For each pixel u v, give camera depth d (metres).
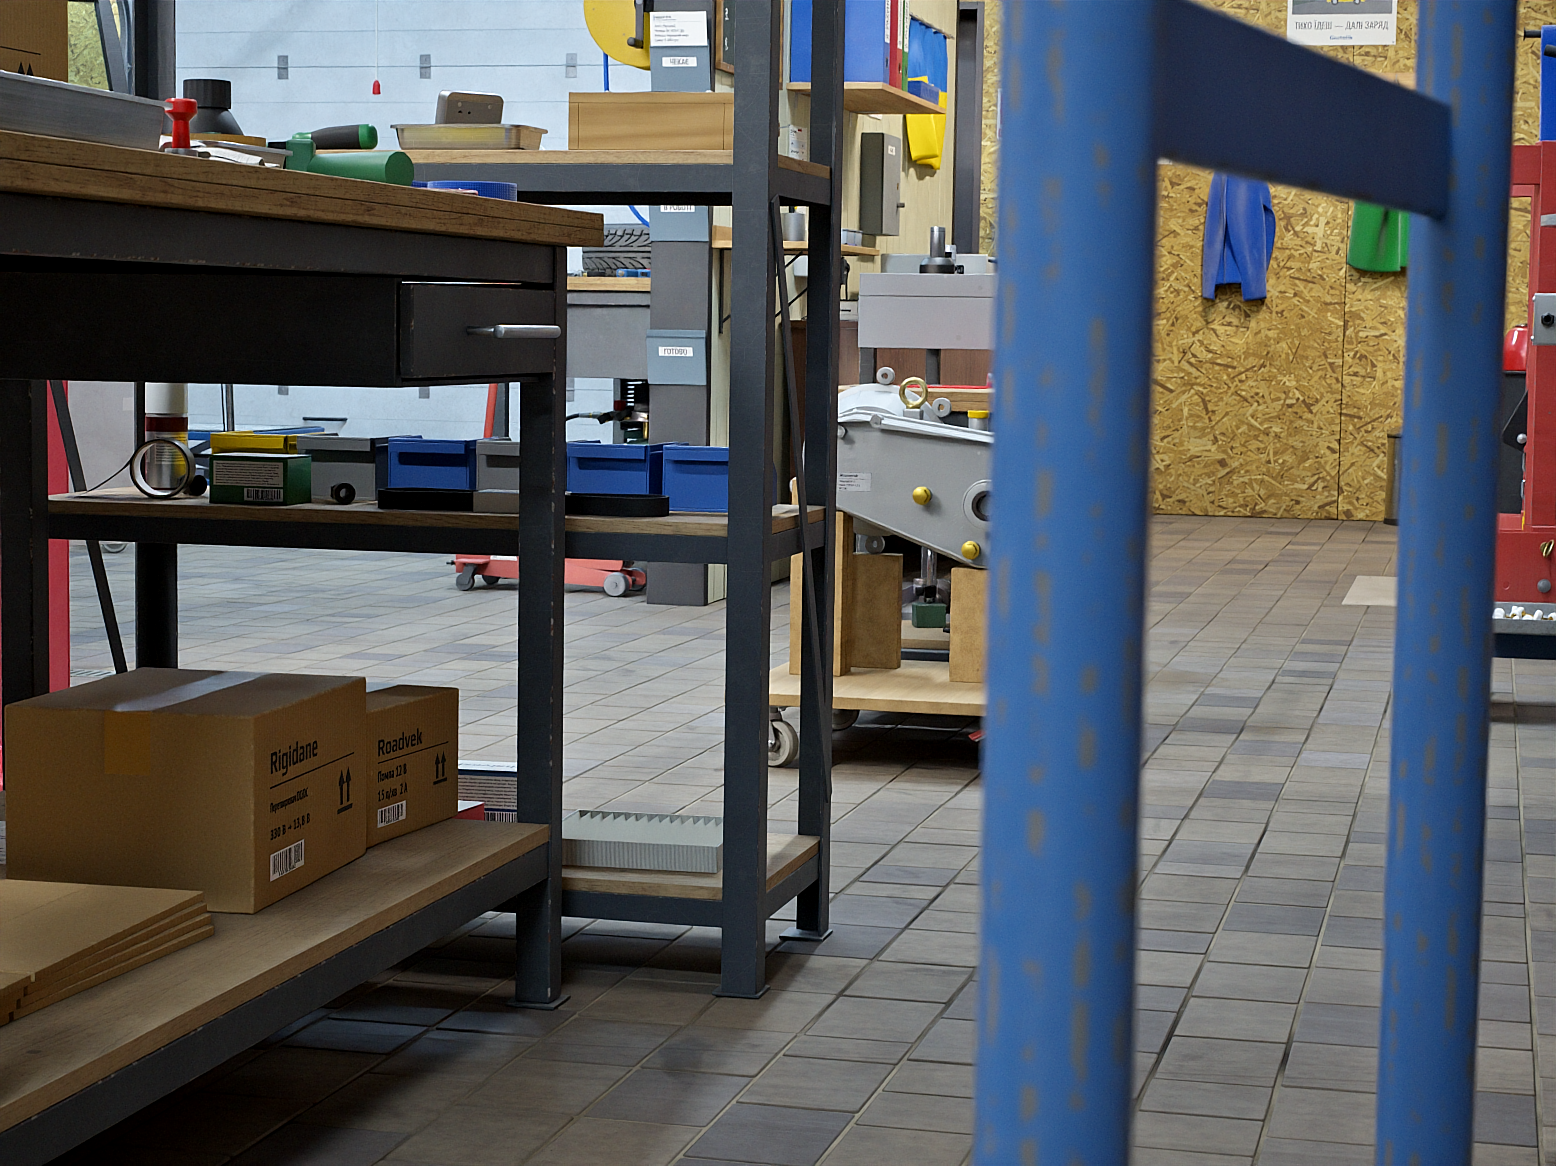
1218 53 0.524
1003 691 0.450
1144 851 3.991
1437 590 0.737
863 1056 2.842
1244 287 11.081
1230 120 0.534
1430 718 0.740
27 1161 1.936
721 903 3.081
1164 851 4.003
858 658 5.010
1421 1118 0.750
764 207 2.998
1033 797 0.447
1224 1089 2.740
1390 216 10.977
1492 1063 2.858
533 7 11.750
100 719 2.531
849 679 4.841
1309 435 11.185
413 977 3.152
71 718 2.536
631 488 3.233
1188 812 4.331
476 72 11.835
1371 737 5.160
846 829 4.123
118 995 2.215
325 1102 2.644
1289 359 11.179
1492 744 5.092
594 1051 2.847
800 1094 2.697
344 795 2.743
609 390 11.845
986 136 11.396
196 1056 2.188
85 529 3.229
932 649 5.531
